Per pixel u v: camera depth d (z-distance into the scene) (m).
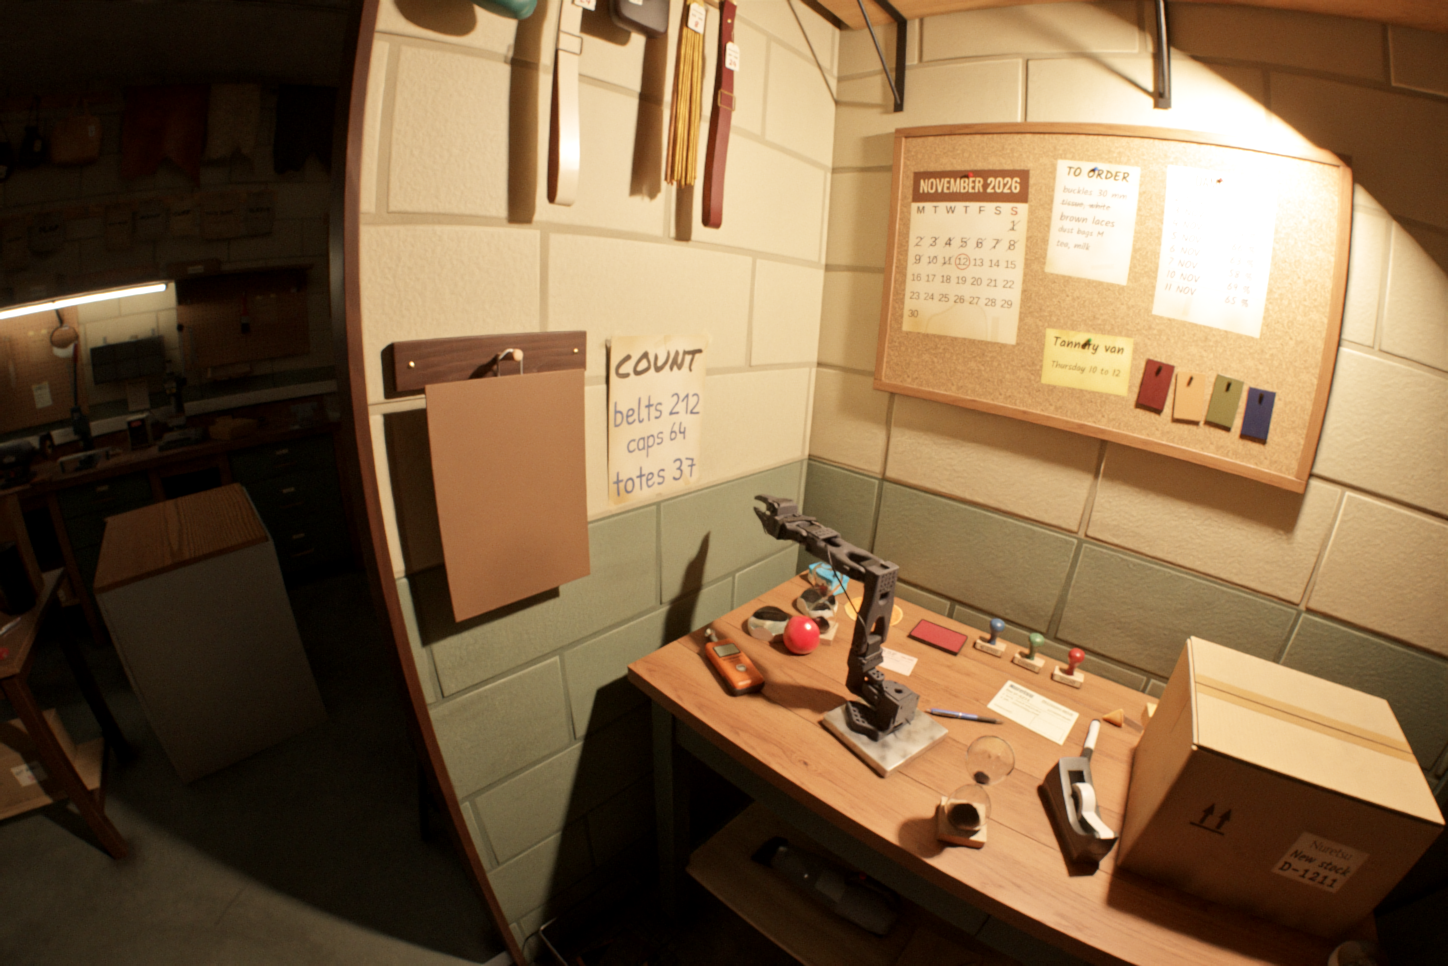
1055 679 0.917
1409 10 0.262
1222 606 0.751
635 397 0.869
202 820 1.071
